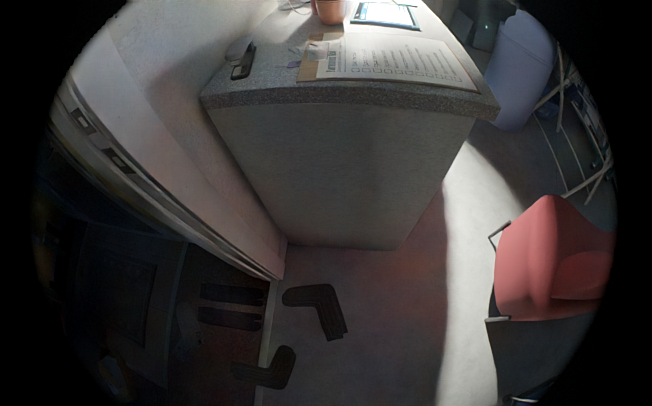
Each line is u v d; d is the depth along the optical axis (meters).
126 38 0.189
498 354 0.841
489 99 0.342
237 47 0.366
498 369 0.799
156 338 1.001
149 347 0.973
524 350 0.809
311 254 1.172
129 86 0.230
